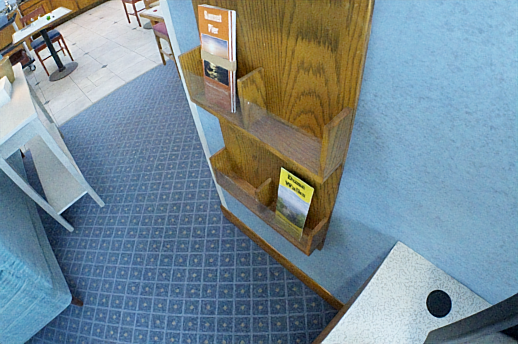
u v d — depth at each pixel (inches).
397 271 20.60
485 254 15.63
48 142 45.91
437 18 10.28
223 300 48.43
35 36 179.10
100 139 80.95
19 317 33.85
